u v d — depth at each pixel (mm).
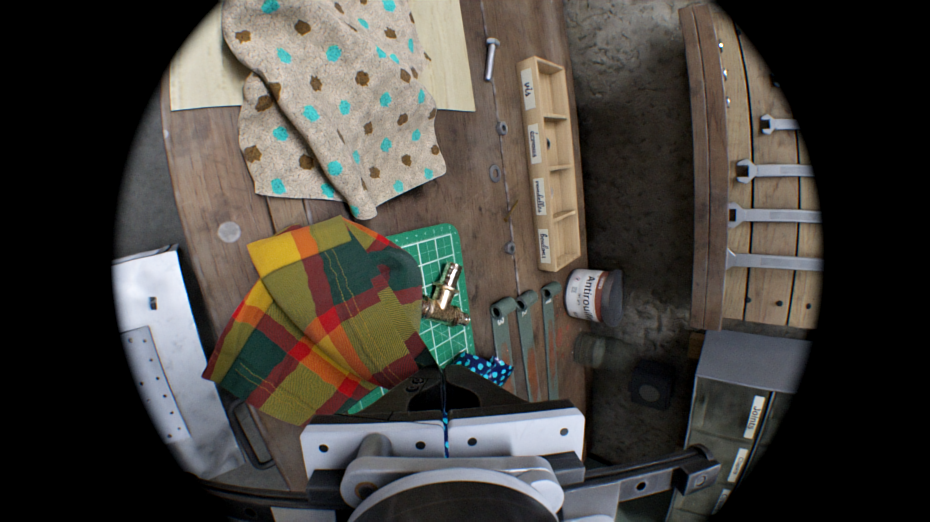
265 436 236
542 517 59
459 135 377
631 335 667
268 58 180
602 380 757
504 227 454
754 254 414
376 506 60
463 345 400
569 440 93
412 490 60
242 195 218
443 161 351
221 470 514
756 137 392
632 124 554
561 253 575
